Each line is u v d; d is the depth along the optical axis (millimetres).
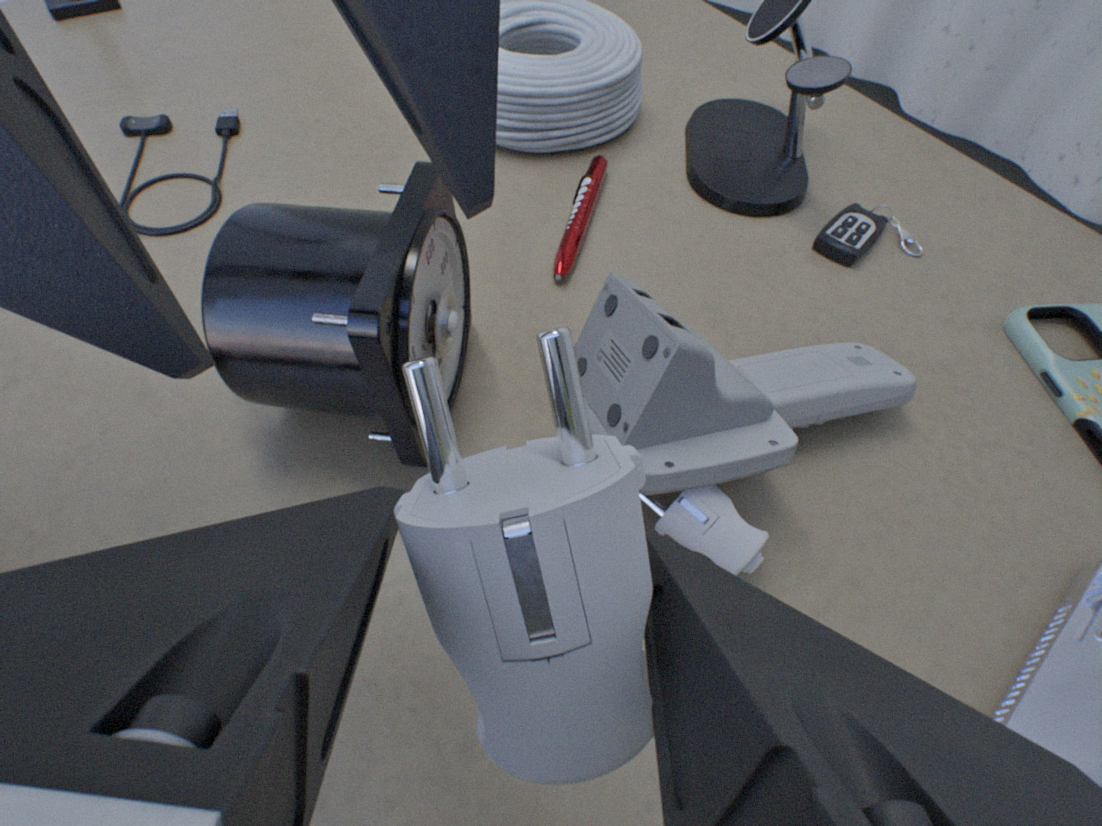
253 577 61
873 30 526
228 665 51
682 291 389
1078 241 434
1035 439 334
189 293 372
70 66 517
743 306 384
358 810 226
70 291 70
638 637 78
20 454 305
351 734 240
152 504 292
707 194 440
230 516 290
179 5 588
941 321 383
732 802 57
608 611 74
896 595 281
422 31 72
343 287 244
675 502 267
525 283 388
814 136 499
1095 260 423
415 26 72
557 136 450
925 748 55
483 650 74
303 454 311
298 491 299
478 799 229
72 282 70
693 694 70
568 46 496
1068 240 434
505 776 234
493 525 68
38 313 70
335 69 531
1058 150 453
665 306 381
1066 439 335
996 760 55
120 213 81
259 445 313
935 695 65
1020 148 481
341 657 64
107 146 454
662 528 274
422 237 246
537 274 393
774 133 480
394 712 245
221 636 52
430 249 276
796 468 318
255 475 303
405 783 231
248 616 55
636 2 631
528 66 436
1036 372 359
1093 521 306
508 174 453
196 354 77
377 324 219
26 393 326
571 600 71
